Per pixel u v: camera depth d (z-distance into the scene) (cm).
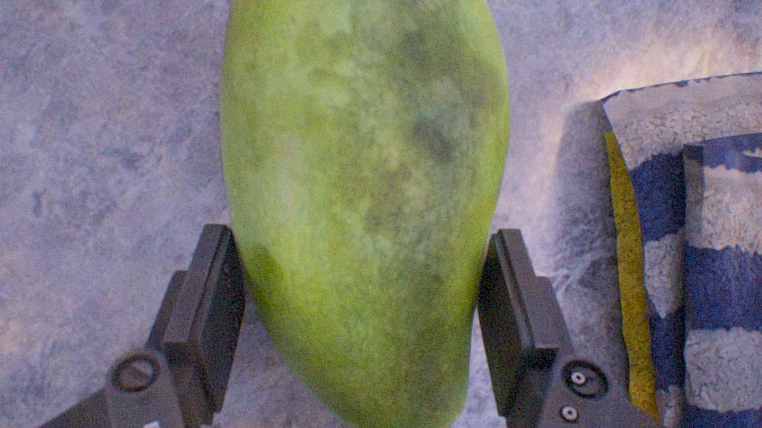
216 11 16.6
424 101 11.6
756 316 15.8
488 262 14.5
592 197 18.5
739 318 15.4
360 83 11.2
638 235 17.9
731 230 15.1
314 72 11.2
